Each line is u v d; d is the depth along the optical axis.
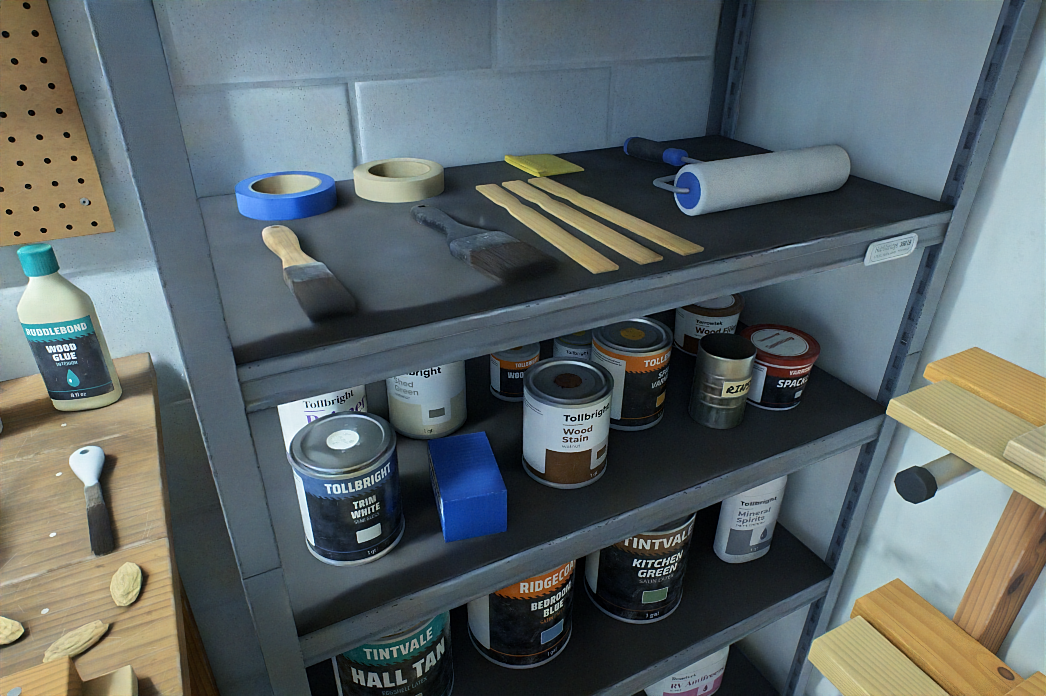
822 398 1.009
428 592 0.697
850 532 1.085
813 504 1.232
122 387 0.834
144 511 0.649
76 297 0.738
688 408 0.978
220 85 0.820
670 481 0.845
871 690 0.836
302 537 0.758
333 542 0.707
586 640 1.029
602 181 0.916
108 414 0.785
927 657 0.877
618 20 1.017
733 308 1.067
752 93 1.150
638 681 0.993
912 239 0.809
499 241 0.673
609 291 0.628
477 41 0.936
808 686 1.352
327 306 0.550
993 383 0.734
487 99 0.978
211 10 0.780
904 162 0.940
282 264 0.660
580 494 0.823
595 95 1.056
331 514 0.687
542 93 1.013
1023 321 0.849
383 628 0.694
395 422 0.922
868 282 1.031
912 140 0.923
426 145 0.967
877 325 1.034
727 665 1.409
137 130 0.400
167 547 0.611
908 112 0.920
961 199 0.817
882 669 0.861
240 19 0.797
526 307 0.593
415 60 0.909
